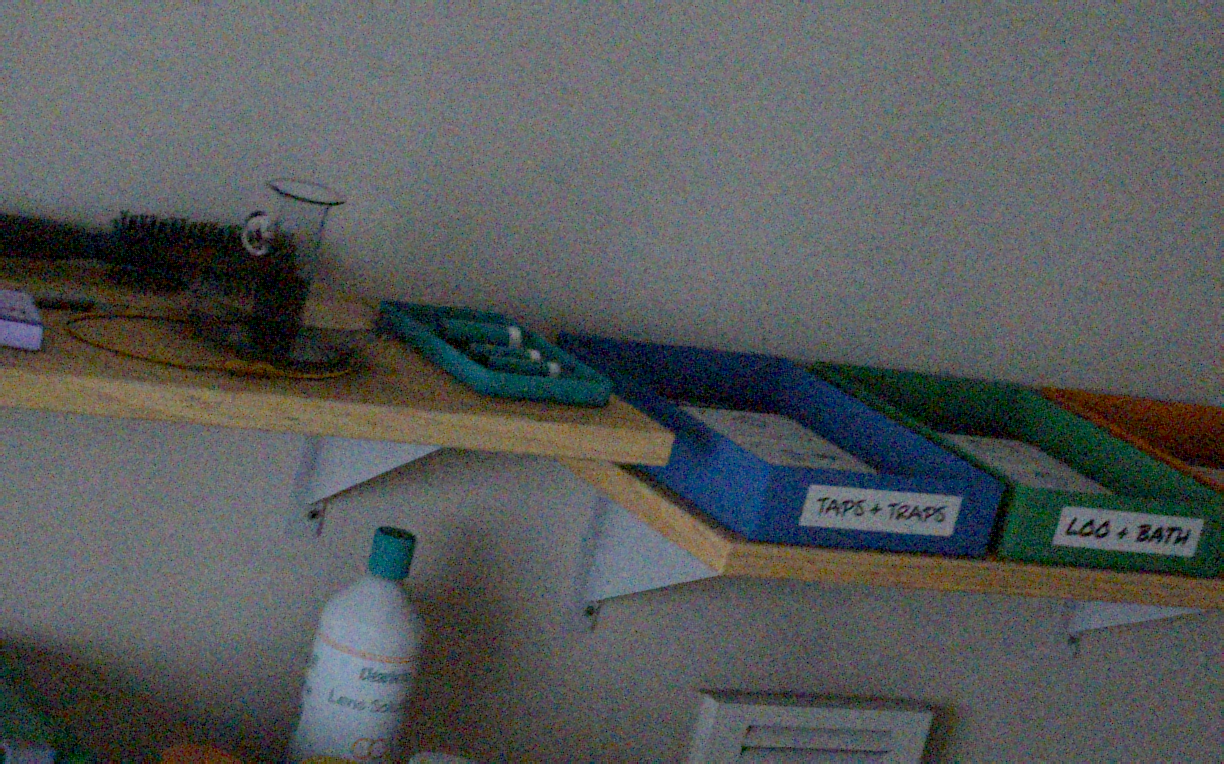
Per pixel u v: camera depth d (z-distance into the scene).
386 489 2.062
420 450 1.929
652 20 2.050
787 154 2.132
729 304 2.147
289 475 2.025
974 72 2.186
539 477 2.116
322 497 2.017
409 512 2.076
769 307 2.164
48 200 1.889
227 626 2.037
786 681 2.271
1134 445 2.203
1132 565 2.054
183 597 2.015
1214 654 2.467
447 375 1.877
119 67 1.884
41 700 1.849
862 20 2.128
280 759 2.087
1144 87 2.261
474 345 1.900
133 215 1.918
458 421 1.805
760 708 2.226
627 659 2.197
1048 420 2.244
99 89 1.883
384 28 1.960
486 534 2.110
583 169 2.060
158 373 1.728
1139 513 2.043
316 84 1.950
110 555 1.981
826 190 2.157
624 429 1.863
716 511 1.923
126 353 1.744
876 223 2.185
